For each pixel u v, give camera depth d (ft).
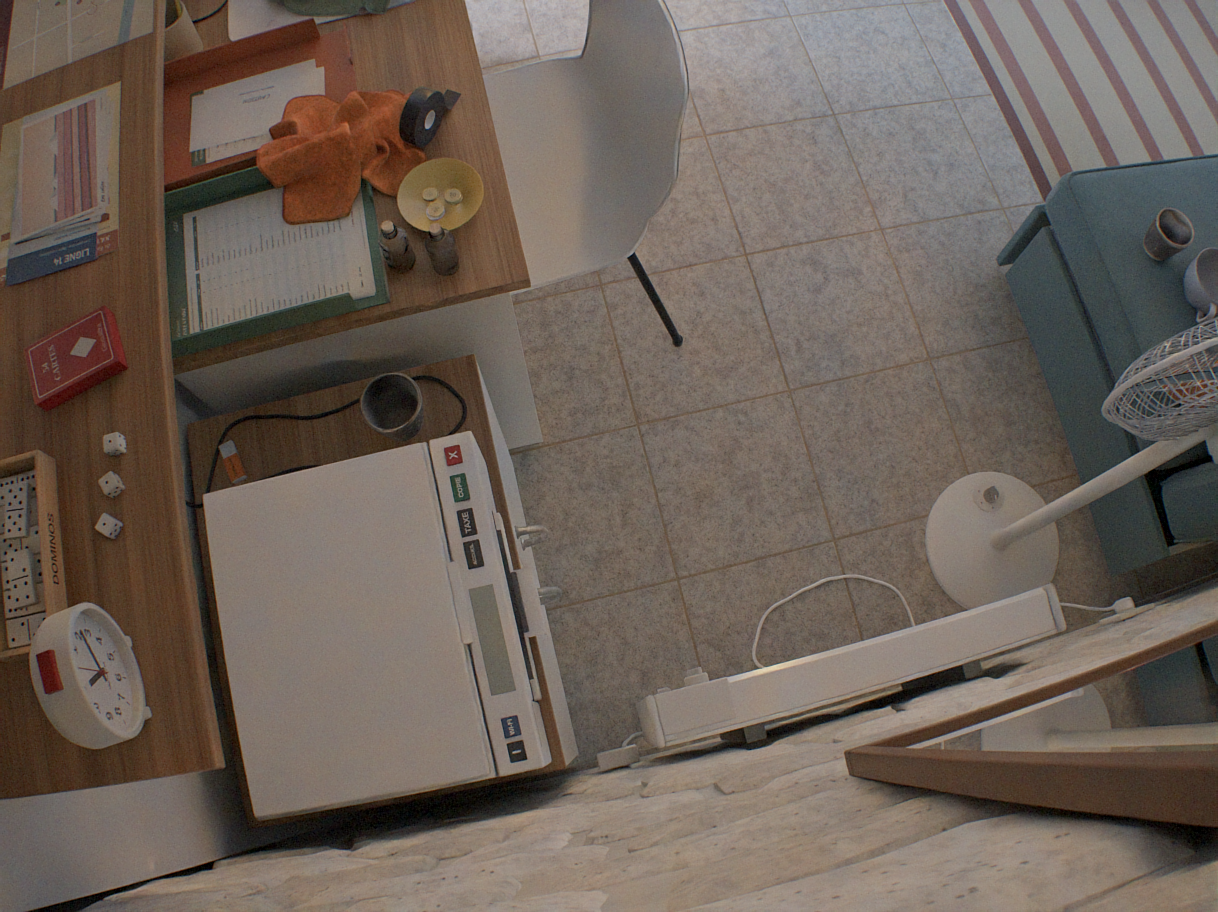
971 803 1.286
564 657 6.104
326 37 4.510
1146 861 0.748
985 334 6.684
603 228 5.246
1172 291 5.249
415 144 4.198
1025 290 6.339
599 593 6.214
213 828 3.634
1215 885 0.580
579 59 5.415
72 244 2.629
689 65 7.346
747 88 7.280
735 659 6.086
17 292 2.597
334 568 3.657
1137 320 5.201
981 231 6.919
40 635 1.981
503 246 4.167
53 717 1.934
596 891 1.497
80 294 2.588
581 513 6.360
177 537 2.386
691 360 6.645
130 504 2.411
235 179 4.158
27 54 2.866
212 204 4.247
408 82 4.428
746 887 1.256
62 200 2.660
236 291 4.110
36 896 2.236
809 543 6.286
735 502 6.368
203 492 4.320
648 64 4.731
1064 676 2.785
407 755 3.462
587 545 6.301
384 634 3.587
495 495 4.302
